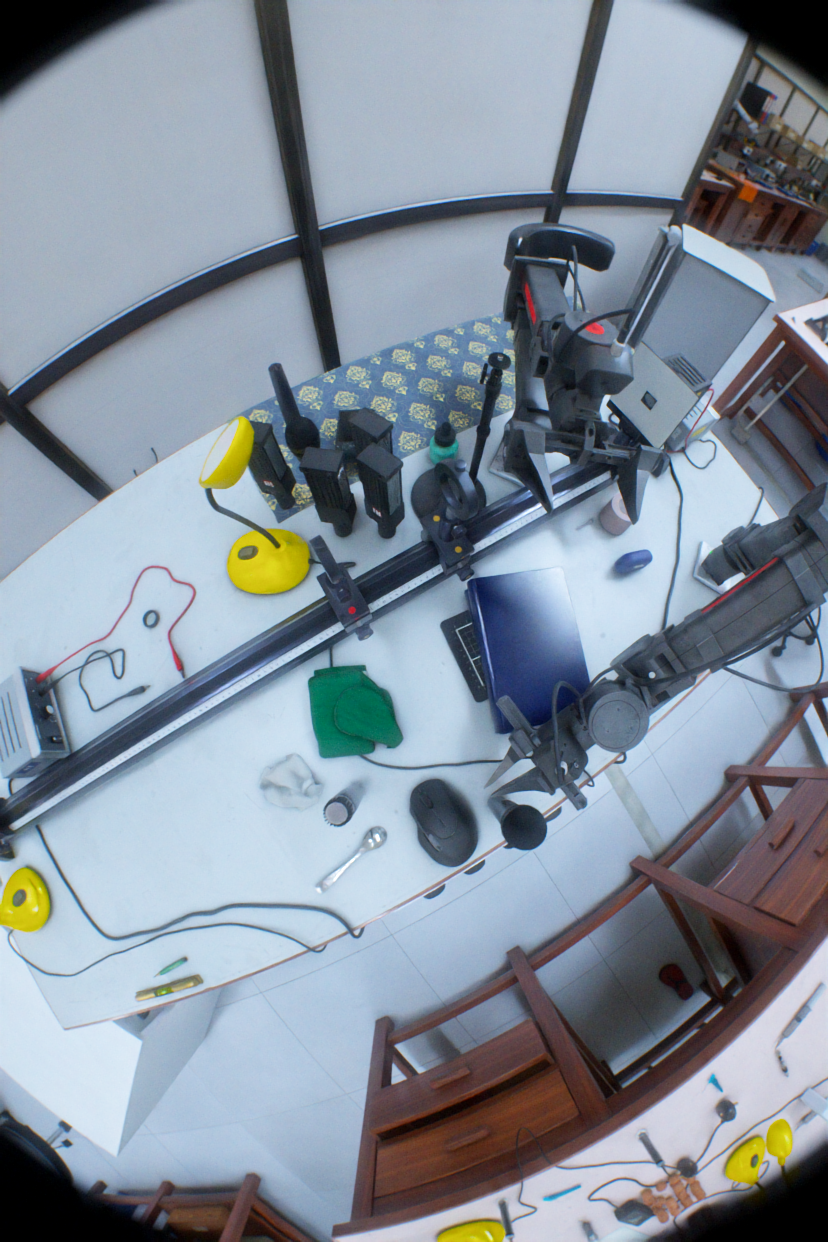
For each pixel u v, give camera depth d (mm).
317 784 535
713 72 514
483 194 955
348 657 586
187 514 648
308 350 1267
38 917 413
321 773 539
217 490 661
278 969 1134
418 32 401
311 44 370
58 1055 462
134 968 429
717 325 1268
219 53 316
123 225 568
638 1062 912
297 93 468
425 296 1294
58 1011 376
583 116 710
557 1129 417
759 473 1798
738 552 508
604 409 736
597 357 297
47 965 405
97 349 786
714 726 1416
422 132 689
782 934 545
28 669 504
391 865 506
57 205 425
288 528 641
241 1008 1070
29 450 883
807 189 2601
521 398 542
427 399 724
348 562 622
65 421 906
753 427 1904
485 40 445
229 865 495
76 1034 498
